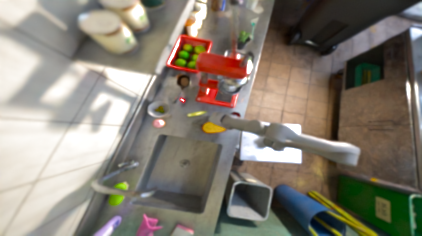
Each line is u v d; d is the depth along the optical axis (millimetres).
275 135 425
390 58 1347
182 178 920
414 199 1324
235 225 1071
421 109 1061
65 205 468
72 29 321
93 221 634
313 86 1944
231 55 486
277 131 428
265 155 868
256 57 977
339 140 1575
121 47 322
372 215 1246
